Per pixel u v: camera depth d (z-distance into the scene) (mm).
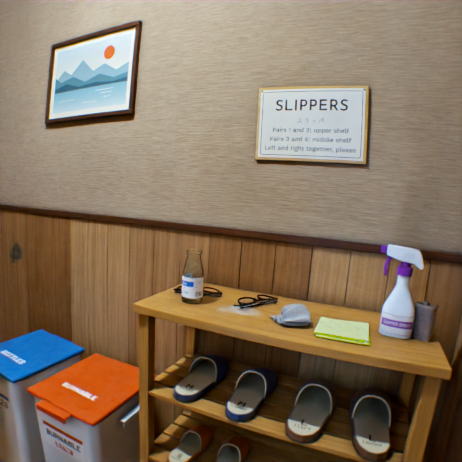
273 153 979
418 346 660
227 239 1065
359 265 902
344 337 693
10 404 1013
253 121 1006
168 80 1121
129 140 1208
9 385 995
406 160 833
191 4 1060
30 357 1128
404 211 847
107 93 1231
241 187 1040
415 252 684
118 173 1240
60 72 1339
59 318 1444
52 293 1450
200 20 1052
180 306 864
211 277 1099
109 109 1231
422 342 680
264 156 991
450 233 799
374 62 842
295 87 935
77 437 875
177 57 1099
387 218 867
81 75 1285
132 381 1058
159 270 1184
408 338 696
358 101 864
